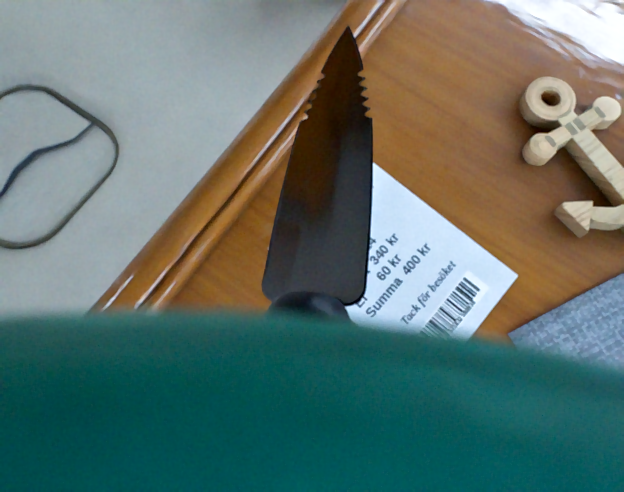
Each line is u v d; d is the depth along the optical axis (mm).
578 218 410
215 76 740
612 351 394
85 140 724
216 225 398
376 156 434
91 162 715
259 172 412
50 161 713
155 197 684
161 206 681
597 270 414
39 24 748
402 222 417
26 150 711
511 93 458
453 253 412
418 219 419
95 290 648
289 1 783
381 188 425
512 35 475
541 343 393
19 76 735
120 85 730
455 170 434
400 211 420
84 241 666
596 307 403
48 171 708
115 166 709
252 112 730
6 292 644
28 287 647
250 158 413
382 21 462
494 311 401
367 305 396
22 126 720
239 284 397
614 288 408
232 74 742
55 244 668
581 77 466
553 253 417
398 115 447
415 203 423
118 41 747
